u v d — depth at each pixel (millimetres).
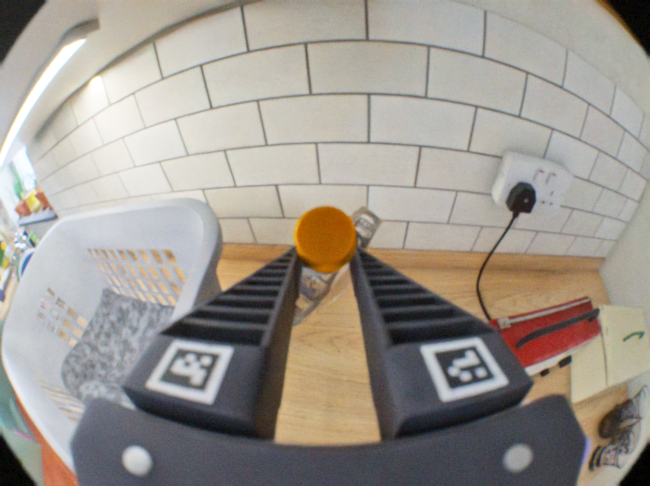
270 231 508
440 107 284
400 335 72
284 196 437
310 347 440
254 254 560
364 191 411
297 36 234
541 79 201
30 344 222
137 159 387
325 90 291
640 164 184
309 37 235
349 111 311
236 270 566
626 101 123
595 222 347
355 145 350
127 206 318
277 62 263
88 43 80
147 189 446
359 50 243
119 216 318
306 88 291
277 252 545
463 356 55
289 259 129
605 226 343
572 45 132
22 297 229
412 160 355
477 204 394
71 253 386
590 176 278
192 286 212
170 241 342
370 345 83
